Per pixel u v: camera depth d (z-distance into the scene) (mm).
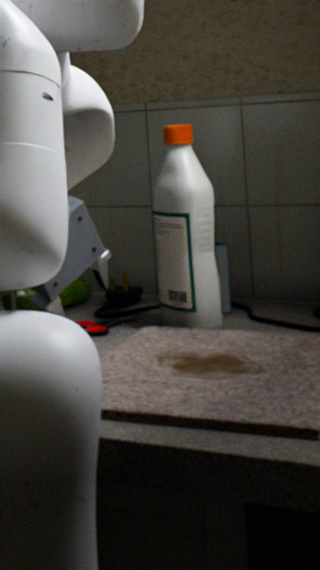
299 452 739
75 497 504
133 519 838
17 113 571
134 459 787
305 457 728
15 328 523
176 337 1110
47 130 577
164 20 1432
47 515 494
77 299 1378
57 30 671
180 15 1419
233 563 784
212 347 1052
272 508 849
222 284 1278
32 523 493
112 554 848
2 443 496
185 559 813
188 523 812
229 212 1372
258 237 1350
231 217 1370
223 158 1377
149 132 1436
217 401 851
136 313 1309
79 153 996
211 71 1394
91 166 1009
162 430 810
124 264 1455
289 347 1032
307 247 1315
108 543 850
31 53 591
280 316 1238
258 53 1359
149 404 854
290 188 1328
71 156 992
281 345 1043
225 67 1383
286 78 1338
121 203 1458
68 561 501
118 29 669
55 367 505
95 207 1481
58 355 509
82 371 510
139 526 835
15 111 571
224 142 1376
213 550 792
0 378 501
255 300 1342
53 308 1145
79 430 500
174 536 818
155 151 1430
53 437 493
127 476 790
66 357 510
